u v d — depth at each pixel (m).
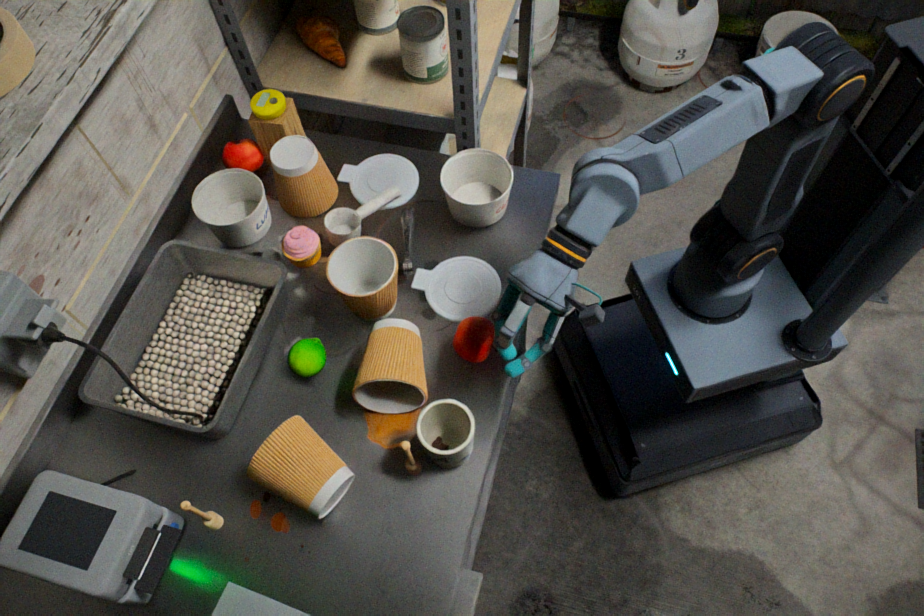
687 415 1.645
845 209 1.186
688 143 0.819
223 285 1.117
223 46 1.238
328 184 1.167
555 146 2.403
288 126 1.162
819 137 0.959
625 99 2.493
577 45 2.640
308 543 0.925
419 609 0.879
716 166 2.326
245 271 1.087
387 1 1.310
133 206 1.085
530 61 1.777
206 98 1.213
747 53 2.574
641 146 0.833
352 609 0.883
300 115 1.589
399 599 0.886
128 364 1.039
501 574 1.737
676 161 0.826
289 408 1.020
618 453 1.659
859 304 1.138
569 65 2.591
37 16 0.599
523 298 0.848
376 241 1.024
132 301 1.028
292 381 1.041
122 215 1.069
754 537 1.750
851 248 1.199
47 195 0.912
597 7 2.738
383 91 1.293
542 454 1.880
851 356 1.972
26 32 0.589
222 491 0.965
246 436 1.002
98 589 0.798
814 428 1.693
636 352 1.731
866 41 2.574
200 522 0.946
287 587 0.900
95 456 0.999
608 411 1.690
